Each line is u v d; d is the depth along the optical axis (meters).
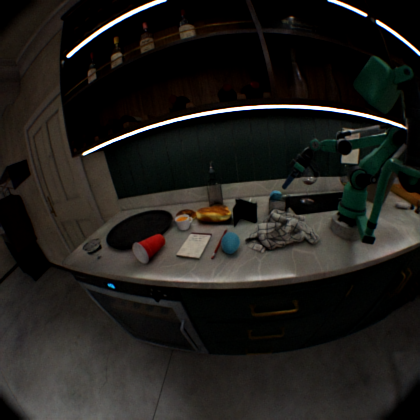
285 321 0.452
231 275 0.396
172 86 0.653
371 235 0.264
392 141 0.205
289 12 0.293
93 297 0.625
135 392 0.549
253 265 0.413
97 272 0.476
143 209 0.985
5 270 1.563
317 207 0.616
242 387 0.570
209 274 0.413
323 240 0.427
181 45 0.370
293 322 0.454
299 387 0.456
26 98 0.666
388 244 0.293
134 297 0.508
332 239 0.418
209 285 0.392
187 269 0.444
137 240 0.630
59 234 1.398
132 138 0.768
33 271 1.566
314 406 0.292
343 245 0.378
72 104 0.523
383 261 0.277
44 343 0.702
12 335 0.561
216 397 0.533
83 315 1.138
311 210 0.597
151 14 0.329
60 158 0.961
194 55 0.459
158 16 0.356
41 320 0.946
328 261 0.347
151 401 0.502
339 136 0.357
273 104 0.441
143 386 0.601
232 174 0.831
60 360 0.614
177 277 0.420
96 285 0.544
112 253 0.572
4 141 0.934
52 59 0.505
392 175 0.383
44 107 0.719
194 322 0.528
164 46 0.365
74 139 0.609
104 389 0.515
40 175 1.077
